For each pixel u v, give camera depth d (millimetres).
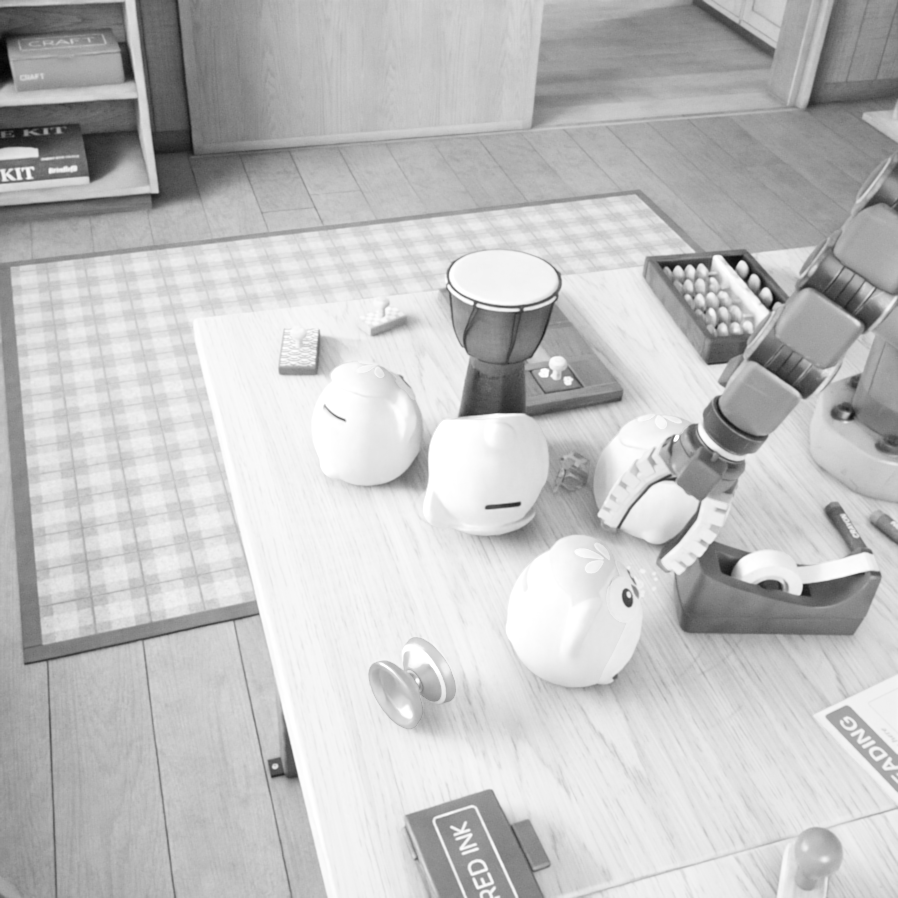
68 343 2545
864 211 655
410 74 3431
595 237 3081
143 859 1559
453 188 3292
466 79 3497
